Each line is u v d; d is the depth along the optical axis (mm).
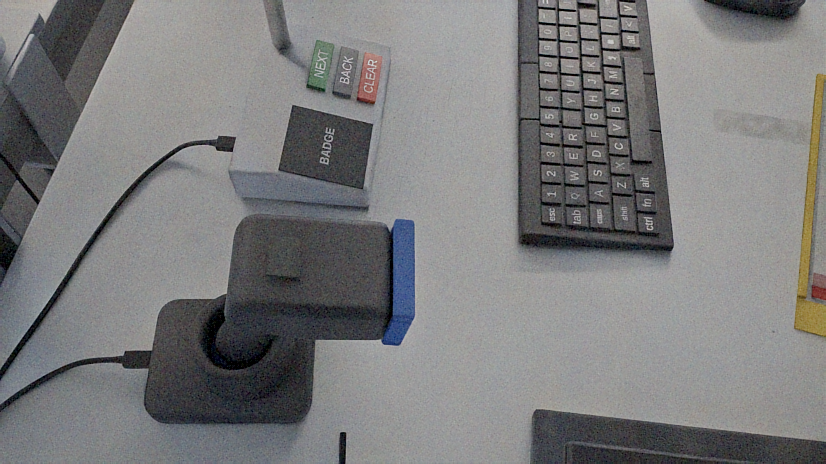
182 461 541
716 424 549
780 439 529
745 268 608
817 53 714
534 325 587
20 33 721
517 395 561
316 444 545
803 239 615
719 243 619
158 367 553
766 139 668
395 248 445
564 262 613
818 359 571
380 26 737
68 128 798
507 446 543
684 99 690
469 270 610
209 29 738
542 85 675
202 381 548
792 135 670
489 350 578
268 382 529
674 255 615
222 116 687
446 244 622
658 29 731
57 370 569
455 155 664
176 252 621
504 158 662
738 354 574
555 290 601
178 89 703
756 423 549
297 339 562
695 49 718
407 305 428
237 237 444
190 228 632
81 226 634
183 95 699
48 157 810
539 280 605
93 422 555
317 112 645
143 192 649
